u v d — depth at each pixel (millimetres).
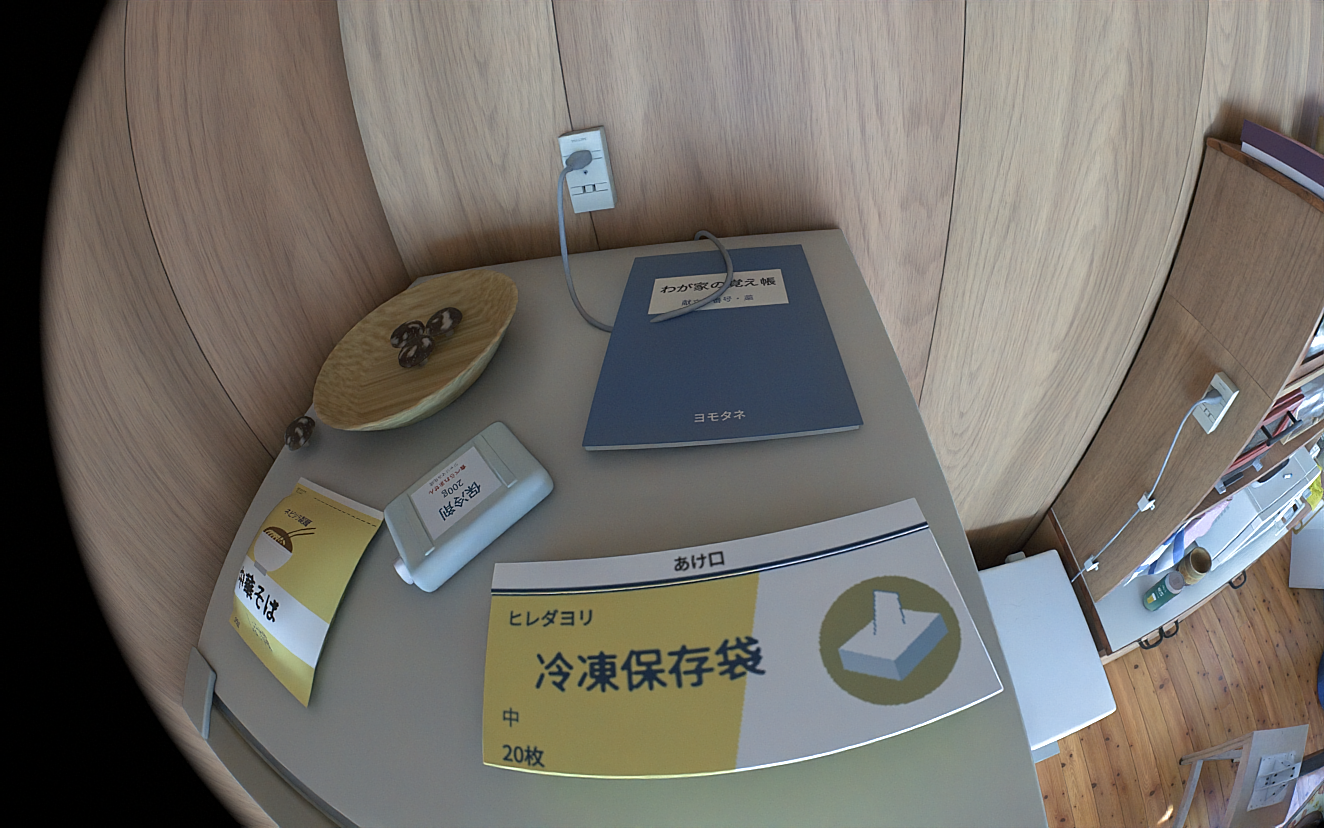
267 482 213
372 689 118
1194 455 559
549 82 429
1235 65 412
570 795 106
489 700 110
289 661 95
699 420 287
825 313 384
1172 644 1118
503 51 399
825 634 145
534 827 86
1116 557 743
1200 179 520
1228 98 447
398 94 398
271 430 259
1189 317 585
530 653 132
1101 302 661
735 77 451
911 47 440
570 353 366
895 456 267
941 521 226
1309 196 297
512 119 446
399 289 519
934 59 447
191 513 118
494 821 82
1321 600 790
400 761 90
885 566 167
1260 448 555
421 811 70
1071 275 626
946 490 242
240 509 187
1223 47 399
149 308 102
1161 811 483
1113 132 495
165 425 110
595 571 165
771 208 541
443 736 113
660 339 358
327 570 155
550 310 424
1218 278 509
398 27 350
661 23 410
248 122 214
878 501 241
